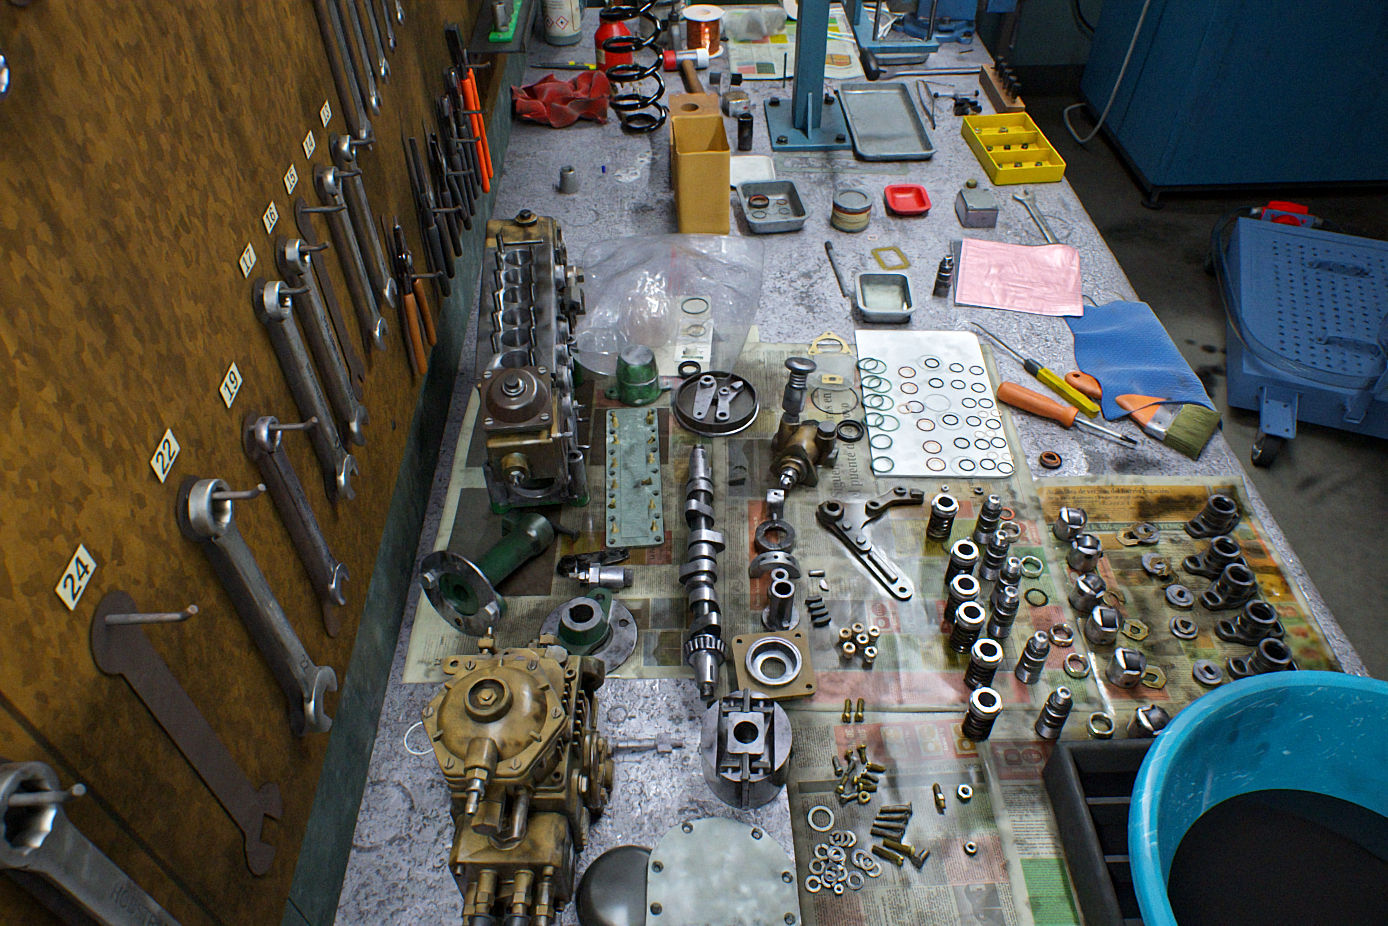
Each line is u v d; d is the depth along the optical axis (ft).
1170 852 2.536
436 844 2.880
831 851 2.851
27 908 1.397
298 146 2.502
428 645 3.375
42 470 1.461
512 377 3.108
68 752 1.500
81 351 1.566
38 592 1.443
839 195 5.278
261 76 2.290
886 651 3.353
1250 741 2.625
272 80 2.353
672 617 3.459
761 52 6.991
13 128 1.422
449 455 4.056
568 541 3.713
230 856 2.010
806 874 2.811
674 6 6.784
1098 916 2.617
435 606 3.425
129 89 1.730
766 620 3.434
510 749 2.263
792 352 4.535
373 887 2.791
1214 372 9.052
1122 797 2.780
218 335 2.034
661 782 3.018
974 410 4.224
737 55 6.955
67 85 1.553
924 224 5.345
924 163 5.838
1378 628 6.994
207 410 1.976
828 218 5.392
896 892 2.773
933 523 3.660
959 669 3.302
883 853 2.835
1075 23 12.605
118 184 1.686
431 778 3.029
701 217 5.171
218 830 1.963
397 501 3.453
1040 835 2.891
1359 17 9.618
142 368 1.742
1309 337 8.475
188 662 1.868
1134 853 2.259
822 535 3.731
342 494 2.630
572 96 6.279
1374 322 8.628
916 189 5.529
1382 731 2.585
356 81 2.968
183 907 1.820
